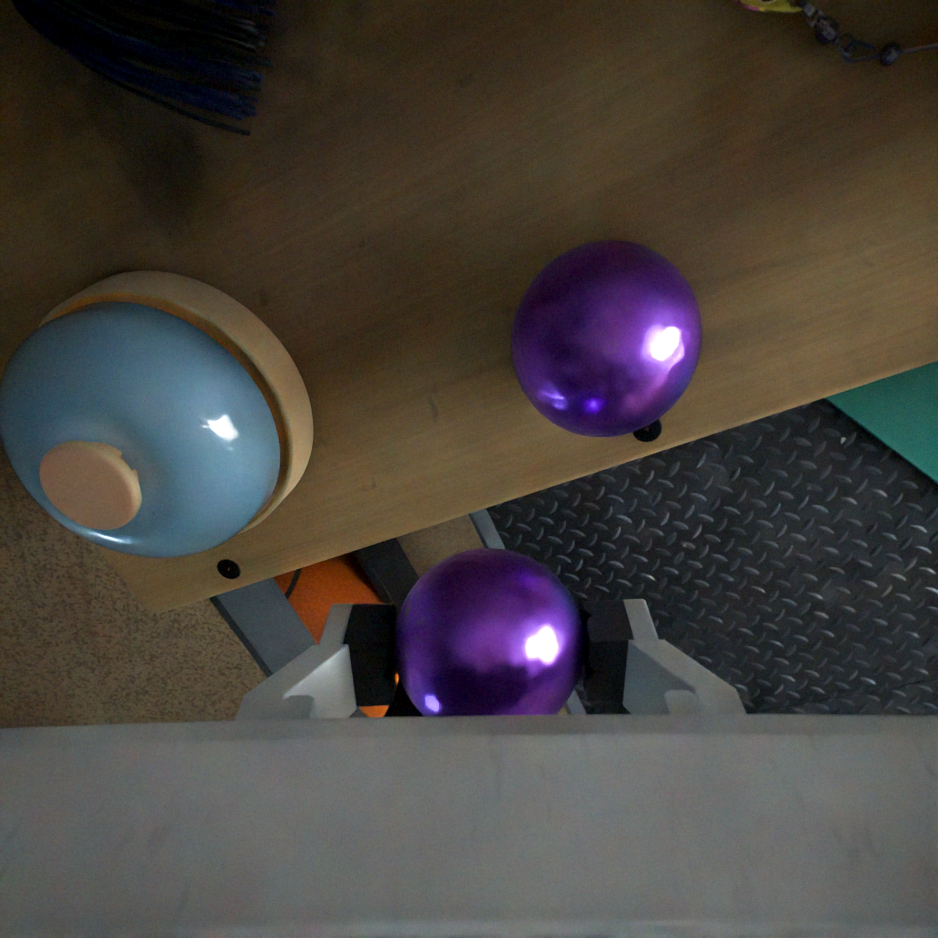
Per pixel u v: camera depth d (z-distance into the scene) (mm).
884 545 888
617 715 131
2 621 425
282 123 182
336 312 203
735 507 889
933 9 155
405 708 838
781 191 174
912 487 847
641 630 164
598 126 172
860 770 119
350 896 103
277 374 203
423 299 198
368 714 707
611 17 162
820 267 181
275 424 207
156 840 112
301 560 248
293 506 238
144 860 109
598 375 158
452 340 202
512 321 197
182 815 115
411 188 184
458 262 192
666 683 154
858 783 117
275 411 205
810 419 823
